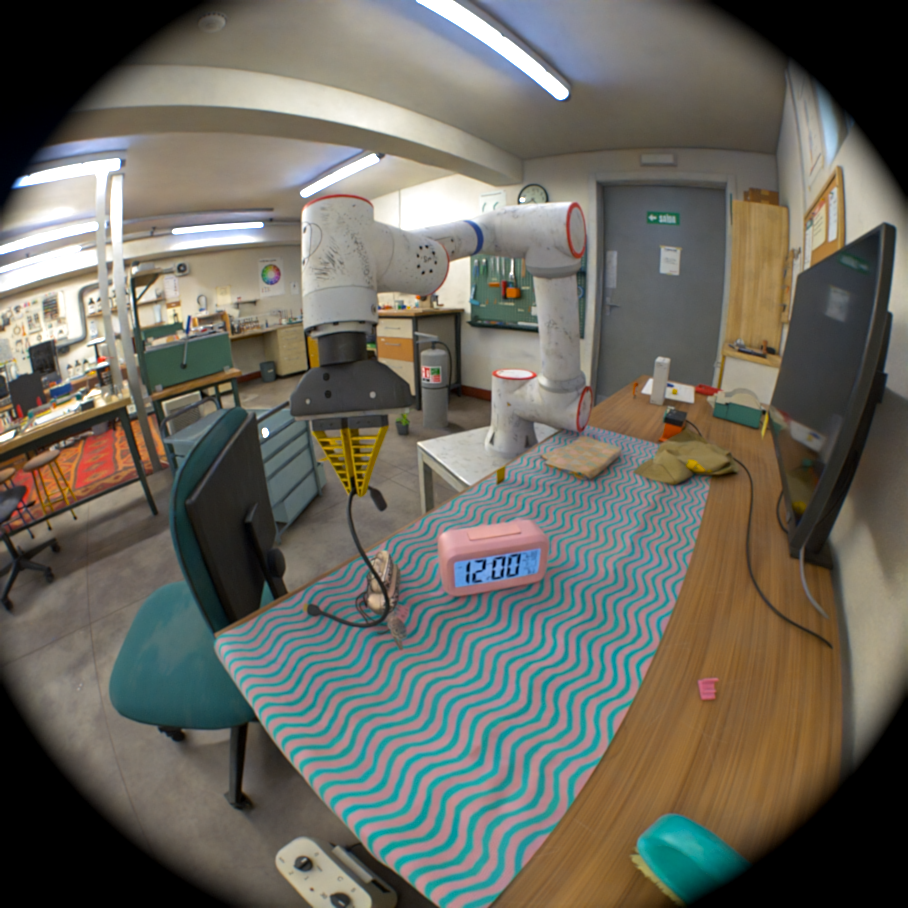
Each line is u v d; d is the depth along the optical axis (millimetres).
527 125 1878
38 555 1262
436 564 503
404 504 2010
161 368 1777
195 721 480
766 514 555
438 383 2894
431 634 390
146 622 658
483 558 430
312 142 1962
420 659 357
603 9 659
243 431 604
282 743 250
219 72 860
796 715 215
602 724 271
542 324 769
